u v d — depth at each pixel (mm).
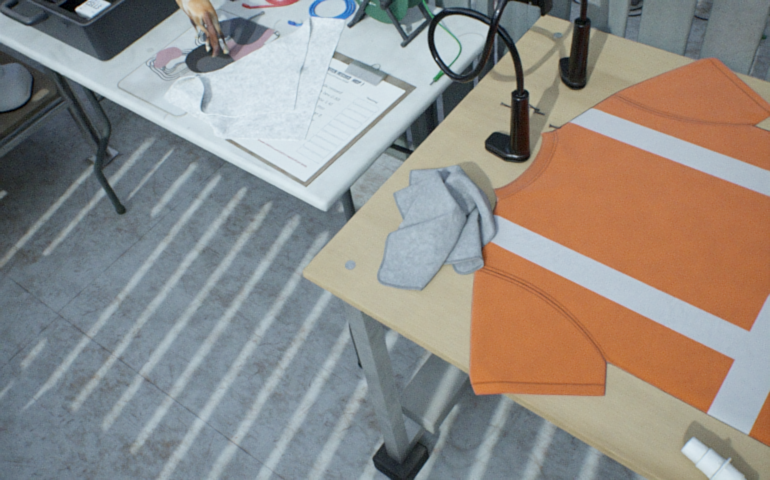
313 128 1425
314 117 1445
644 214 1117
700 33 2600
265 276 2164
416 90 1464
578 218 1128
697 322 991
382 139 1389
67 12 1628
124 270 2249
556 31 1429
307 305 2080
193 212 2366
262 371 1963
